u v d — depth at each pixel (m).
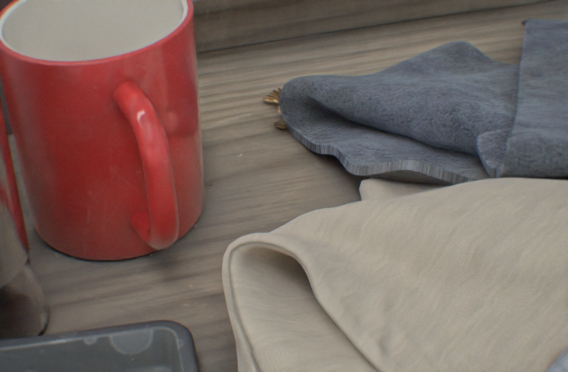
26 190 0.469
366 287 0.390
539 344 0.385
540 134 0.449
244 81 0.585
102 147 0.432
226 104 0.567
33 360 0.398
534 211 0.406
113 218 0.452
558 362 0.353
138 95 0.409
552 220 0.403
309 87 0.529
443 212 0.405
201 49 0.612
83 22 0.483
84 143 0.431
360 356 0.380
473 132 0.492
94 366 0.403
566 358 0.351
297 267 0.417
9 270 0.402
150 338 0.401
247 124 0.551
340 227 0.408
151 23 0.479
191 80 0.447
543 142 0.442
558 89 0.520
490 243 0.397
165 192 0.408
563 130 0.459
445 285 0.398
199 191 0.478
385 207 0.408
